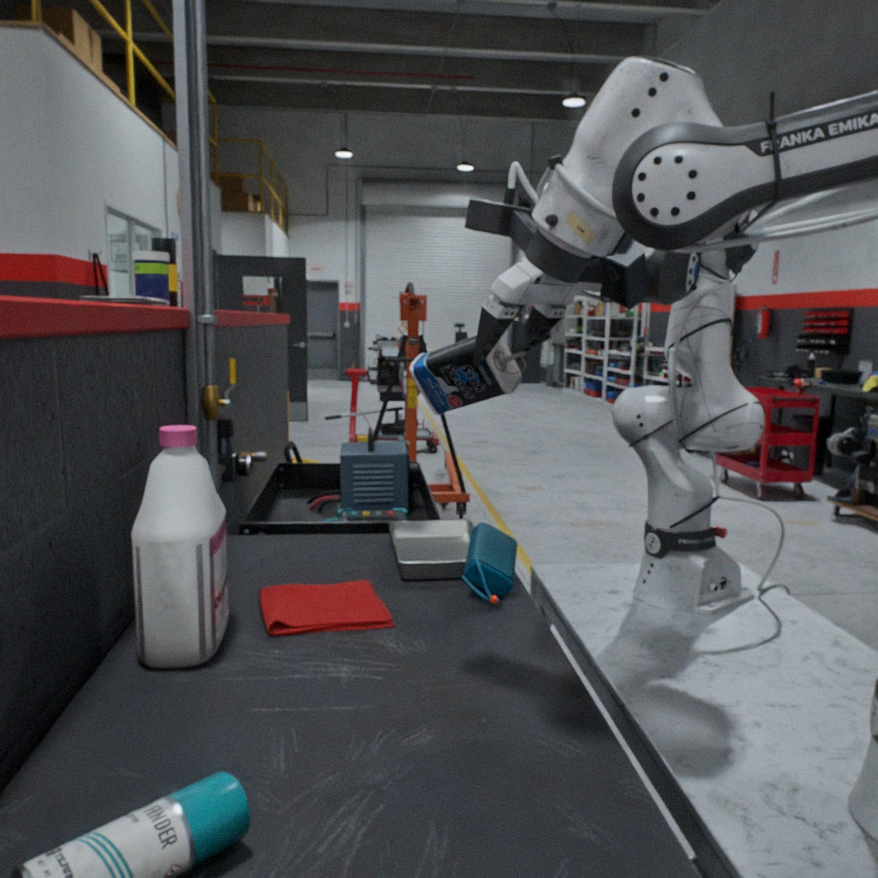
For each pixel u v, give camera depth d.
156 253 2.677
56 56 4.478
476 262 15.944
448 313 16.037
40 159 4.384
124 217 5.896
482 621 1.096
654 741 0.905
